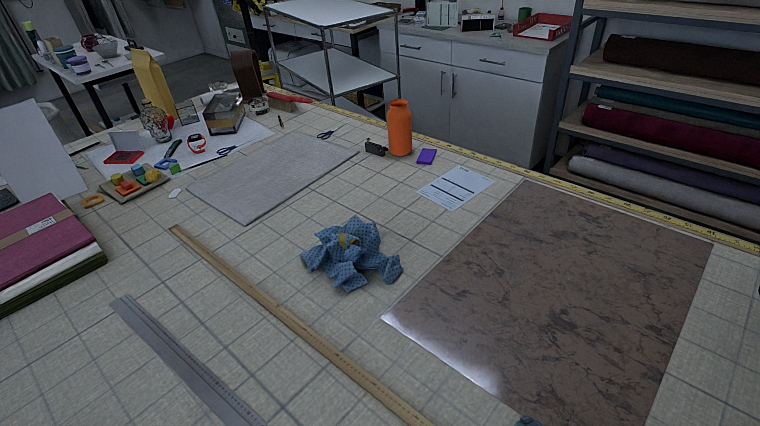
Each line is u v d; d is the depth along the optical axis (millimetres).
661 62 2107
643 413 697
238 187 1346
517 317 871
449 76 2792
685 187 2225
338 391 770
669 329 822
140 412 764
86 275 1072
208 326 912
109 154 1617
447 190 1258
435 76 2871
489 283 952
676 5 1921
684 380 738
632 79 2078
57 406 785
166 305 970
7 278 981
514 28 2455
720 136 1990
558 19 2581
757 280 903
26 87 4654
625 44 2184
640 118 2192
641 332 821
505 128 2702
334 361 813
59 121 2744
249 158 1499
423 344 836
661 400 713
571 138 2886
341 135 1603
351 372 792
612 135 2283
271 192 1310
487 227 1108
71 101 3308
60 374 840
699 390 722
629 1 2041
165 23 5481
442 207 1194
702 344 792
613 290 909
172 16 5513
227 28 4222
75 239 1084
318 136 1610
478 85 2676
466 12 2887
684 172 2240
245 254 1093
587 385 743
